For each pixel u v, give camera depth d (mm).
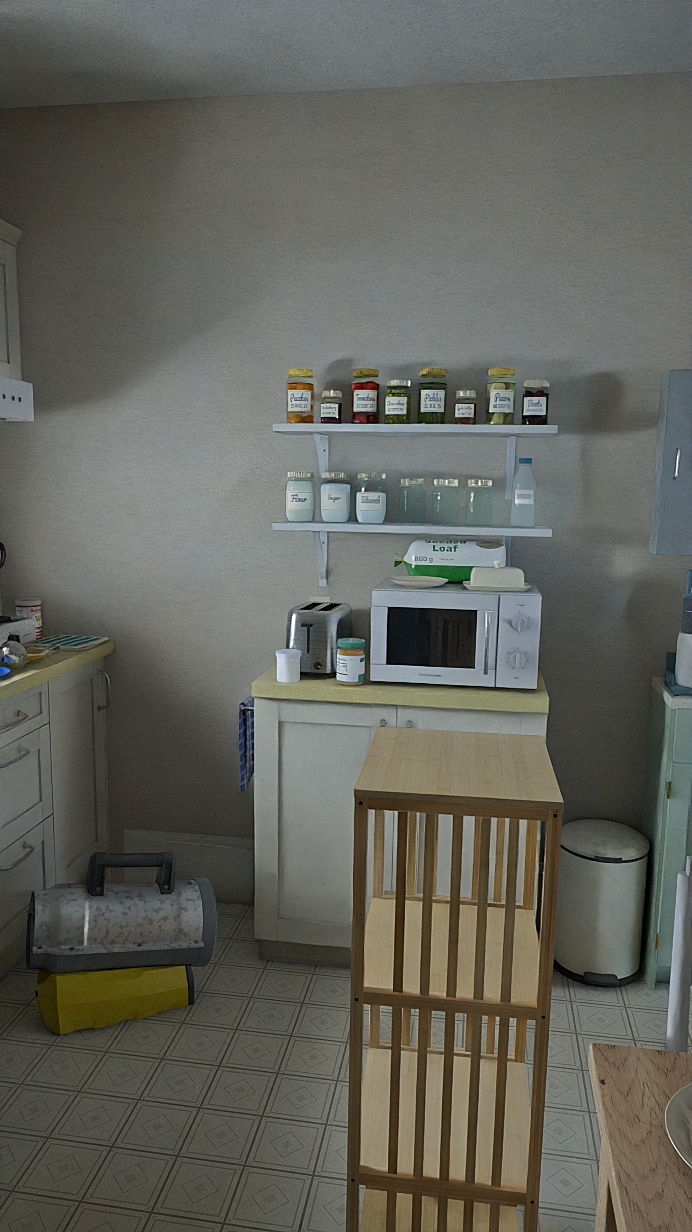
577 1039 2294
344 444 2719
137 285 2744
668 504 2476
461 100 2511
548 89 2471
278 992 2483
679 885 1346
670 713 2394
